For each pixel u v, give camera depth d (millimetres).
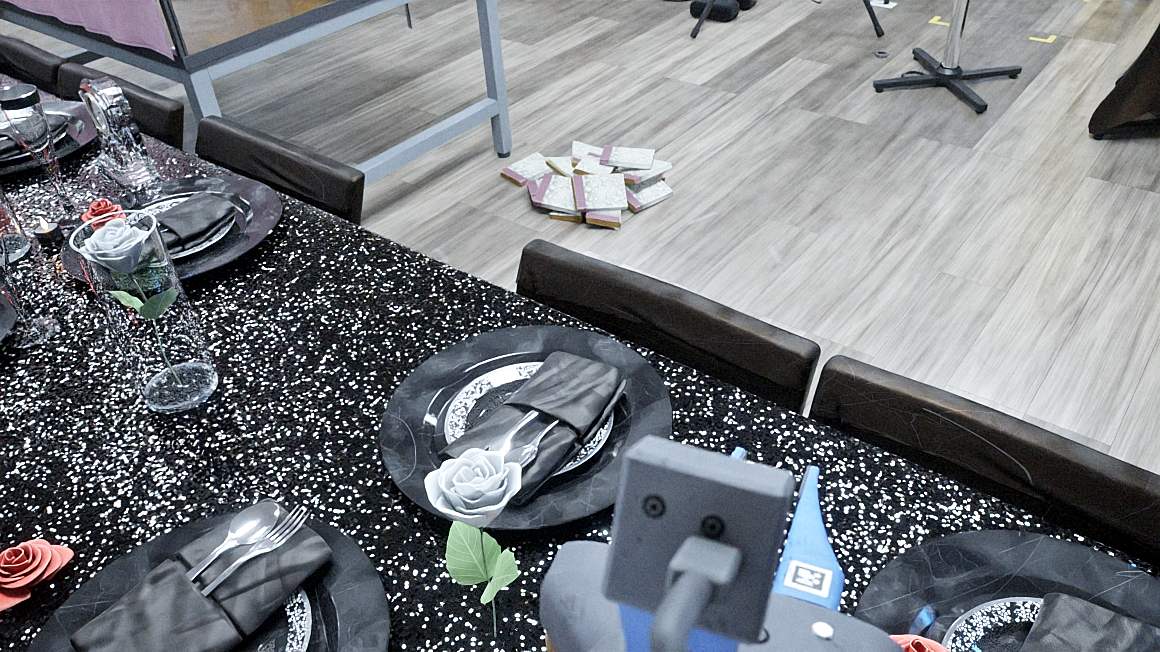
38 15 2499
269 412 1075
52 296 1304
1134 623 737
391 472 957
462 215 2898
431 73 3880
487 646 807
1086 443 1959
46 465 1025
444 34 4261
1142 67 2923
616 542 199
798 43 3913
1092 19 3939
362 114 3577
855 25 4046
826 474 946
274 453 1019
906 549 866
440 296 1247
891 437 988
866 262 2556
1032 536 844
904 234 2660
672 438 1003
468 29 4298
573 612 267
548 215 2866
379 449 1016
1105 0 4116
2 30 4696
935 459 973
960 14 3293
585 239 2739
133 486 991
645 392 1040
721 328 1099
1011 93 3388
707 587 170
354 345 1170
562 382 1025
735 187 2941
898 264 2539
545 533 906
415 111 3571
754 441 991
